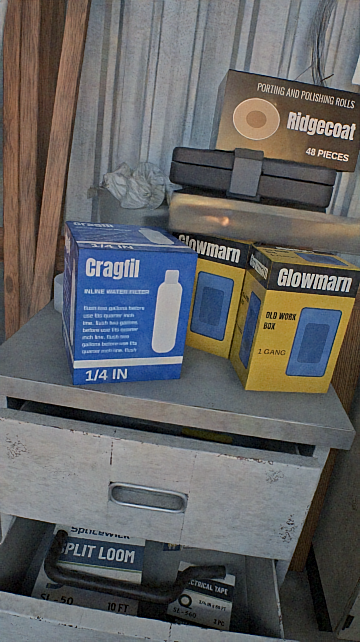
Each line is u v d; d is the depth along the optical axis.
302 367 0.539
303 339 0.523
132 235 0.530
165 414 0.497
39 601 0.462
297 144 0.573
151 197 0.768
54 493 0.538
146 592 0.573
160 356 0.524
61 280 0.703
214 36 0.934
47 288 0.794
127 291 0.475
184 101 0.990
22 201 0.931
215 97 0.981
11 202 0.934
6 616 0.447
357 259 1.091
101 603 0.568
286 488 0.504
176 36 0.940
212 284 0.597
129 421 0.768
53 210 0.782
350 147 0.575
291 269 0.485
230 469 0.500
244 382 0.545
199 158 0.580
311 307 0.507
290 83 0.547
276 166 0.552
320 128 0.566
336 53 0.926
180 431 0.752
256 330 0.515
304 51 0.930
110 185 0.772
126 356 0.508
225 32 0.929
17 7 0.791
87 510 0.544
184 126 1.012
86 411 0.779
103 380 0.510
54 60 0.901
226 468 0.500
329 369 0.546
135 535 0.553
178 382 0.538
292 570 1.303
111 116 1.032
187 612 0.582
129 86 0.987
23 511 0.555
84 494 0.534
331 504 1.208
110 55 0.982
